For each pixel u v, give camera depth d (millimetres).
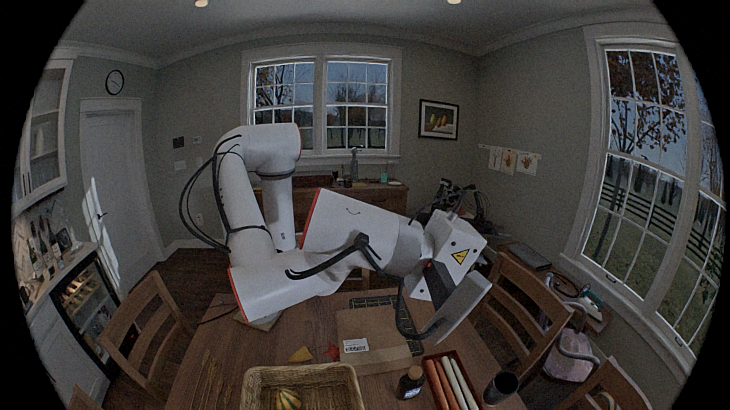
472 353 553
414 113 2349
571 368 585
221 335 568
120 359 238
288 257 282
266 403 382
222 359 481
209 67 1686
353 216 233
